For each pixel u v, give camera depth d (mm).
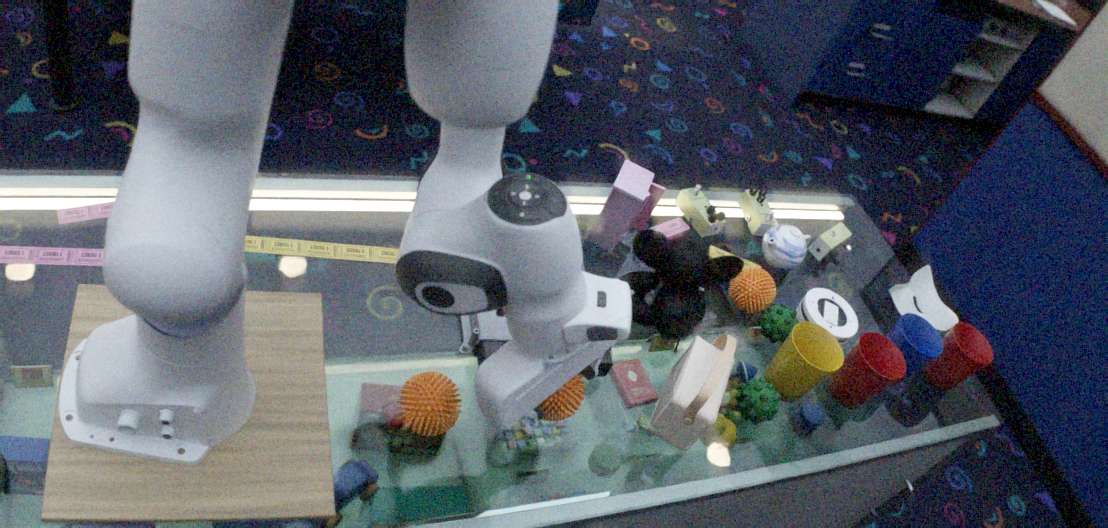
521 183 693
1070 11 4417
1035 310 2656
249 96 522
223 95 505
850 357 1163
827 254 1443
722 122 3548
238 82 504
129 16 2711
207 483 786
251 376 882
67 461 744
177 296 538
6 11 2512
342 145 2602
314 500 816
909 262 3211
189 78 485
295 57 2852
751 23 4159
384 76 2945
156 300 535
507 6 496
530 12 507
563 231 680
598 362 908
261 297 973
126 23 2678
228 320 706
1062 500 2508
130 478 758
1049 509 2508
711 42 4115
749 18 4173
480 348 1009
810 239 1397
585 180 2903
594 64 3523
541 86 3249
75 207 975
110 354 750
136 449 773
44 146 2165
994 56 4312
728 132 3503
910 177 3849
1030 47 4090
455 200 737
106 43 2569
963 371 1248
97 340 772
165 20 457
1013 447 2674
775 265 1364
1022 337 2706
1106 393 2379
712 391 958
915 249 3183
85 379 746
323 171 2488
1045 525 2446
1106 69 2366
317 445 862
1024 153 2691
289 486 817
